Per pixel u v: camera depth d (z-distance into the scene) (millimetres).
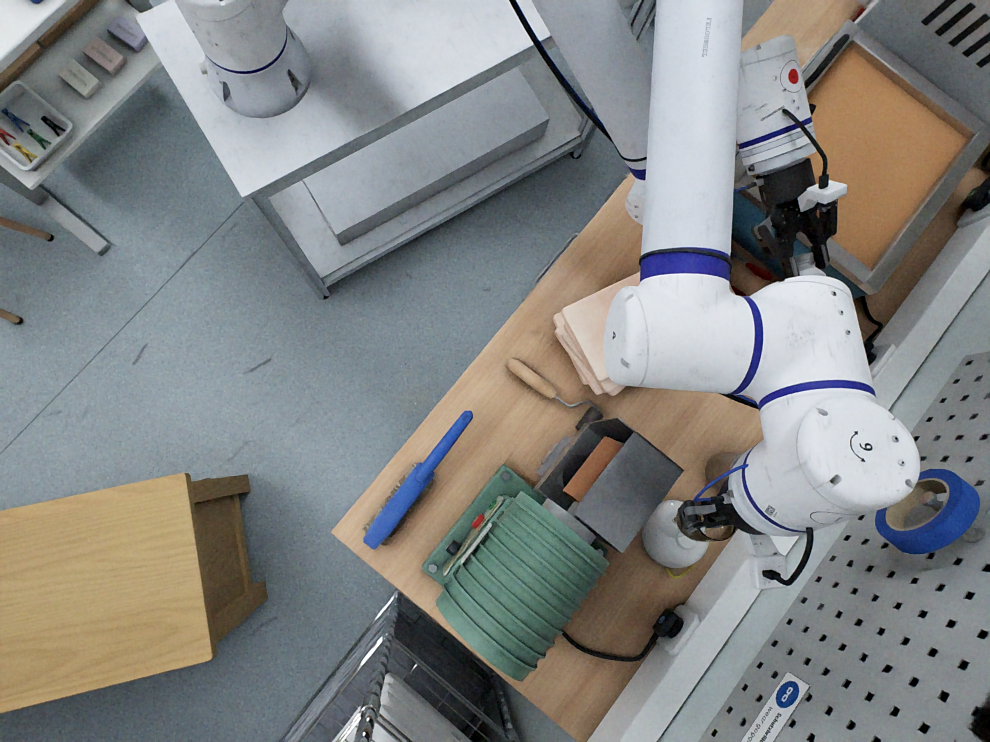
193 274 2014
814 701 758
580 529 864
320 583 1919
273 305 2019
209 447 1948
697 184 588
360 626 1911
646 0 1412
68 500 1381
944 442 883
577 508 841
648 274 608
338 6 1265
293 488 1950
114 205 2025
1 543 1361
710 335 569
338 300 2036
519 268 2094
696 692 993
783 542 1037
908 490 512
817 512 554
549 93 2022
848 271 1049
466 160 1866
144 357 1970
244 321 2006
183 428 1950
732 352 572
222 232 2039
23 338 1952
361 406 1997
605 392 1071
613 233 1181
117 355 1965
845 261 1049
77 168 2032
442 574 1049
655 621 1094
